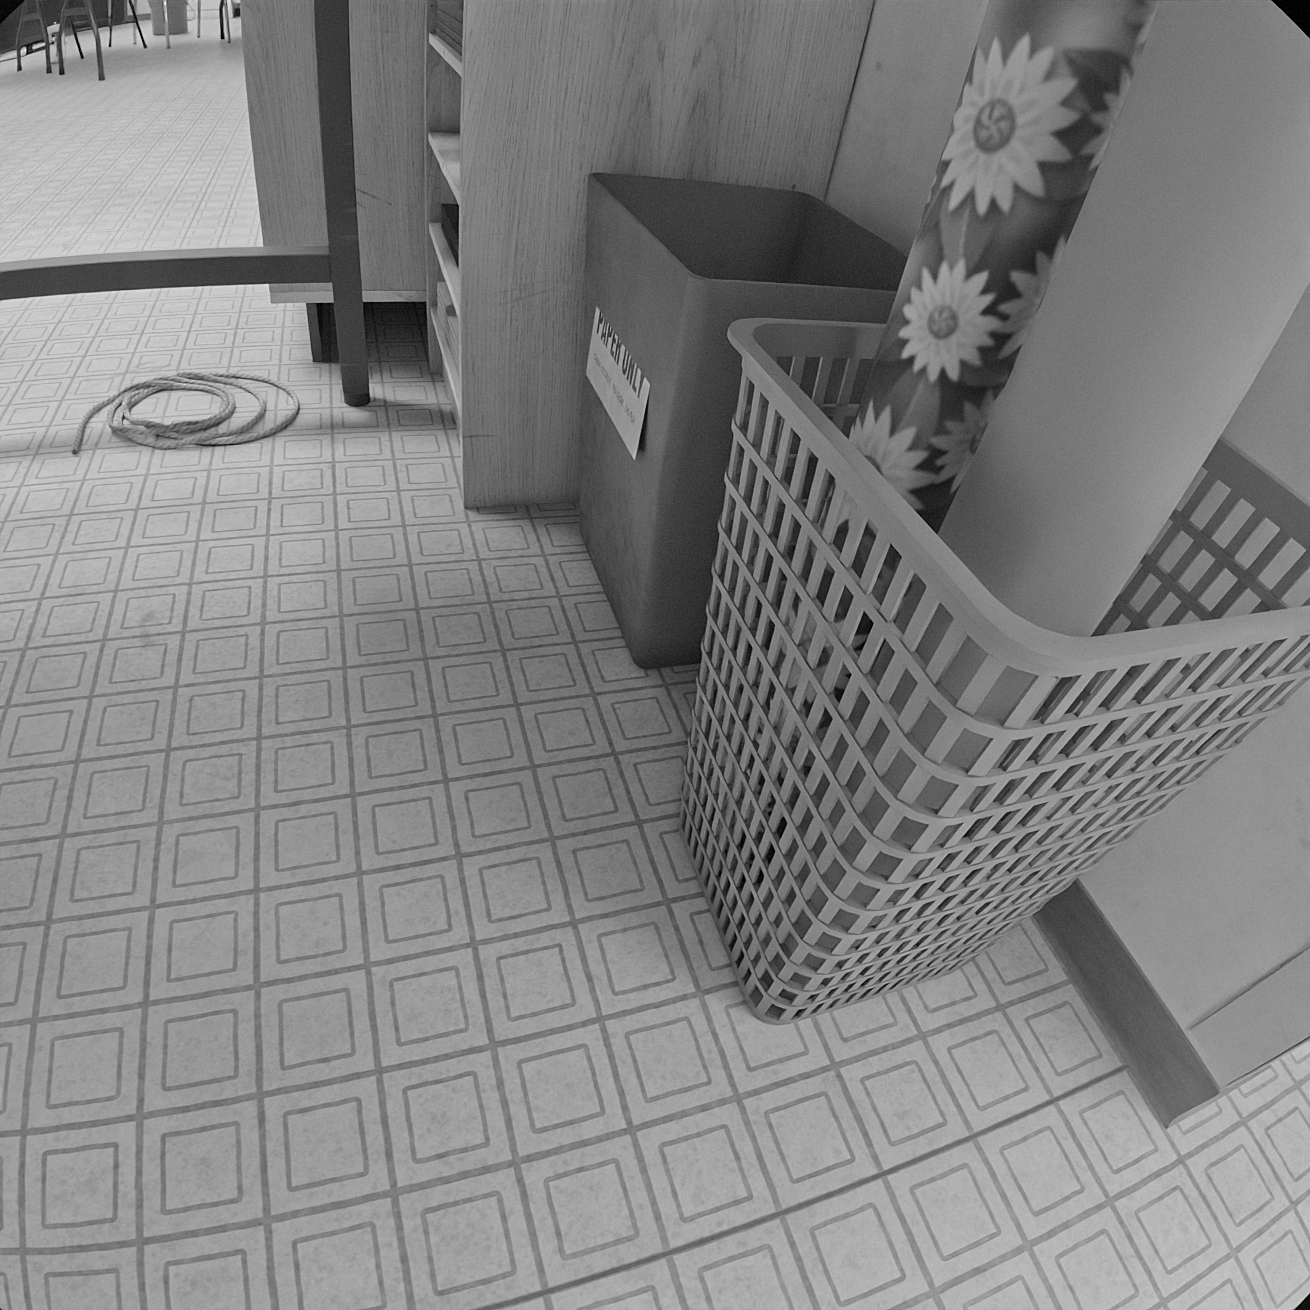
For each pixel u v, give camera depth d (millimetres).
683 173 768
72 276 870
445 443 1078
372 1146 468
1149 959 556
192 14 5548
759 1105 522
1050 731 291
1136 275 229
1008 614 251
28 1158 419
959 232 307
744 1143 502
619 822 672
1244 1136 534
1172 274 222
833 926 429
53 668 697
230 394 1085
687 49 684
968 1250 467
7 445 943
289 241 1059
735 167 778
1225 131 193
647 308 603
